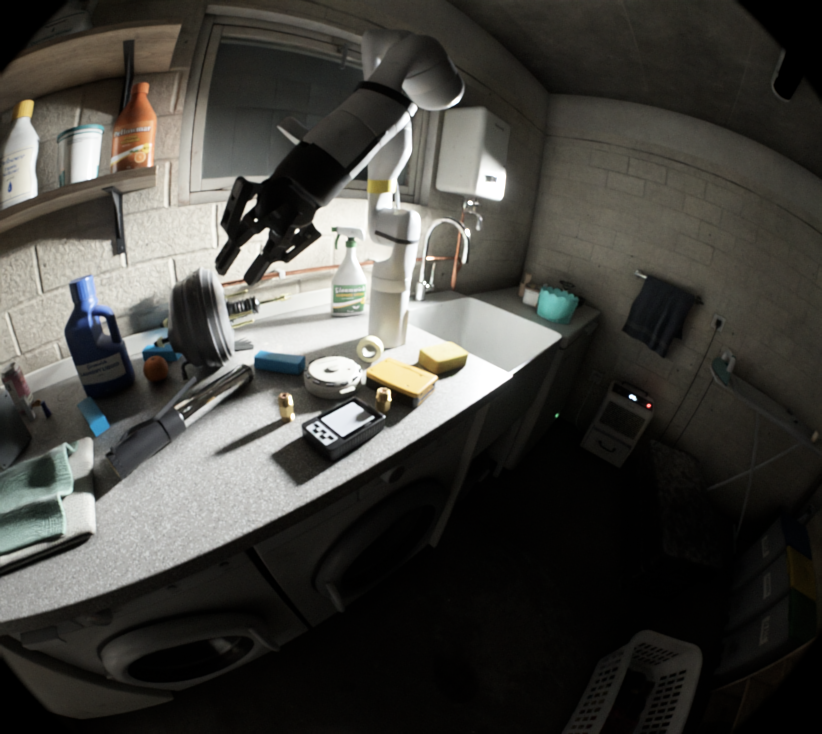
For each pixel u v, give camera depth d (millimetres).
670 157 957
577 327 1245
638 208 1241
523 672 632
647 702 332
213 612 388
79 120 221
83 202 340
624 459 1500
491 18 650
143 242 505
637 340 1499
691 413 1297
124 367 450
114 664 162
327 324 831
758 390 883
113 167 315
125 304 529
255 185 238
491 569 1052
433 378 576
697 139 772
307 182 252
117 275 486
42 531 145
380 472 441
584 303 1703
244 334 732
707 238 982
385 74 213
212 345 480
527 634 775
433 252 1251
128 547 217
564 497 1402
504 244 1636
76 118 211
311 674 608
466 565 1071
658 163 1031
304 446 432
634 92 834
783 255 608
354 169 272
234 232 255
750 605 387
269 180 251
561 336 1080
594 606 835
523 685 583
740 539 876
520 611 870
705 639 465
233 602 407
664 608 719
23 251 255
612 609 801
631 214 1288
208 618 347
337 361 593
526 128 1295
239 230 275
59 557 149
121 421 389
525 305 1422
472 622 841
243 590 415
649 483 1134
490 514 1312
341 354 690
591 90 1035
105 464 304
